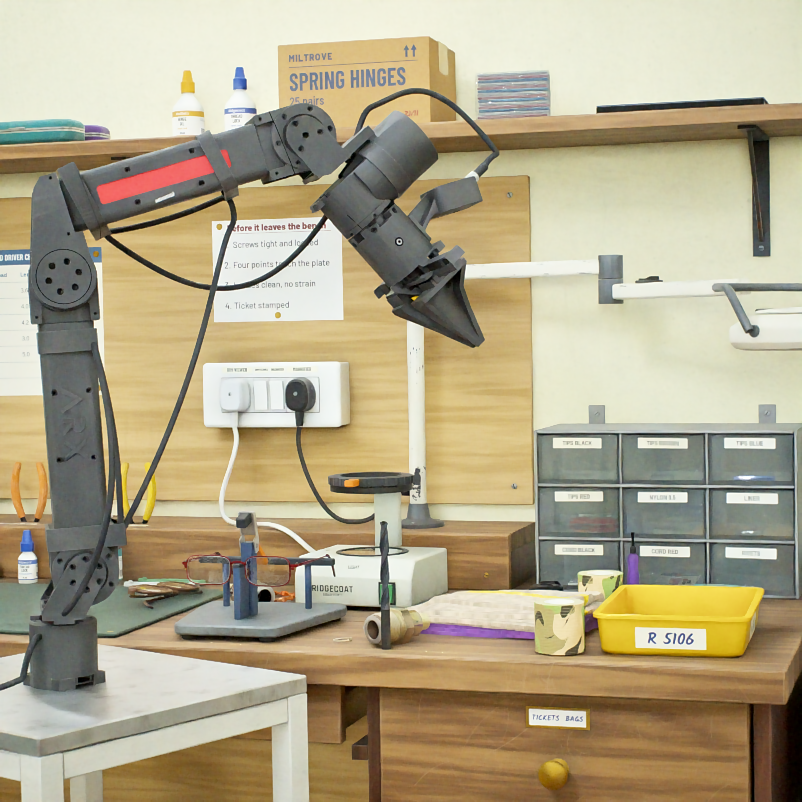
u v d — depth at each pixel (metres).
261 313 2.486
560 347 2.378
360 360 2.446
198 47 2.512
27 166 2.495
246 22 2.489
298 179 2.476
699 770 1.779
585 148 2.356
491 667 1.802
